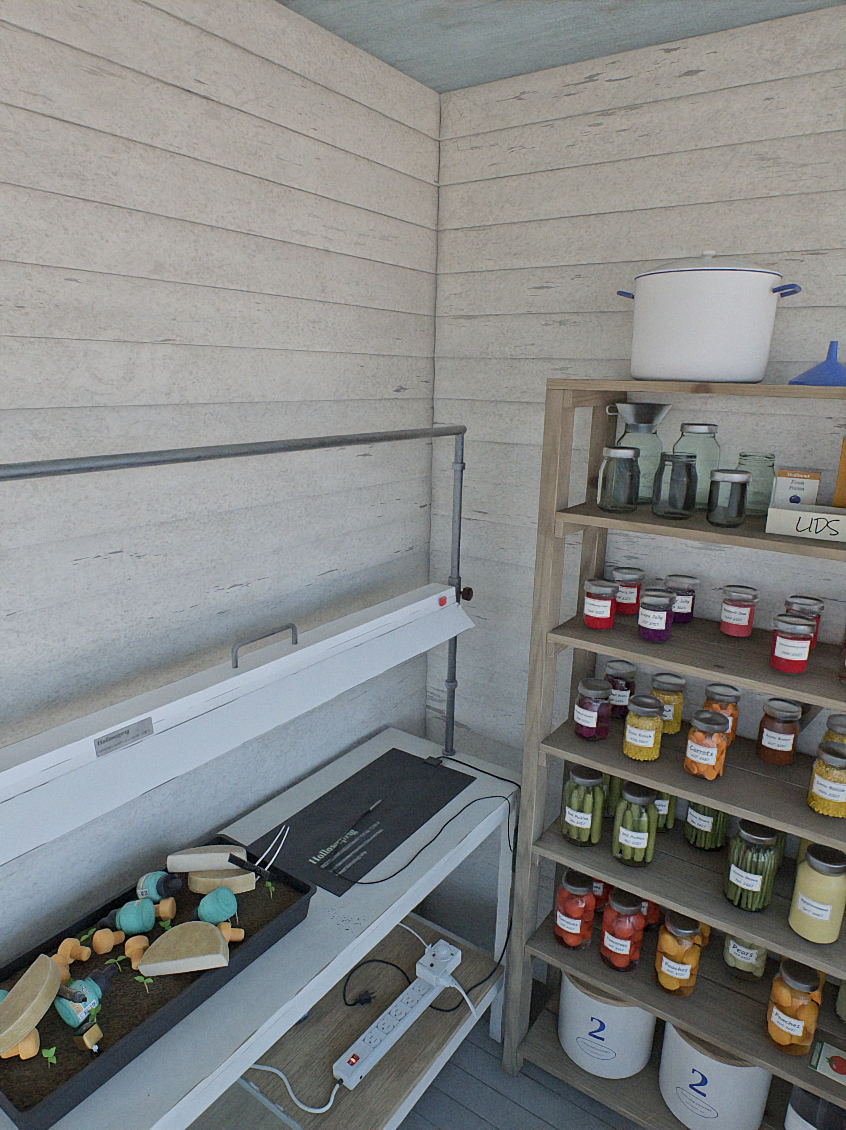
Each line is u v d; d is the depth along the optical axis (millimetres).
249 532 1510
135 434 1257
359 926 1275
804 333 1440
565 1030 1798
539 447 1824
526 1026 1858
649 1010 1577
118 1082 979
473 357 1871
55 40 1041
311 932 1258
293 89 1414
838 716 1477
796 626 1302
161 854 1457
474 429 1914
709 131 1462
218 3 1247
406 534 1977
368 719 1978
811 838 1308
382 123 1638
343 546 1769
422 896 1452
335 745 1874
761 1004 1583
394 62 1614
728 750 1589
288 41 1383
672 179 1521
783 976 1450
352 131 1560
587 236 1648
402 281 1788
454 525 1712
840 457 1335
